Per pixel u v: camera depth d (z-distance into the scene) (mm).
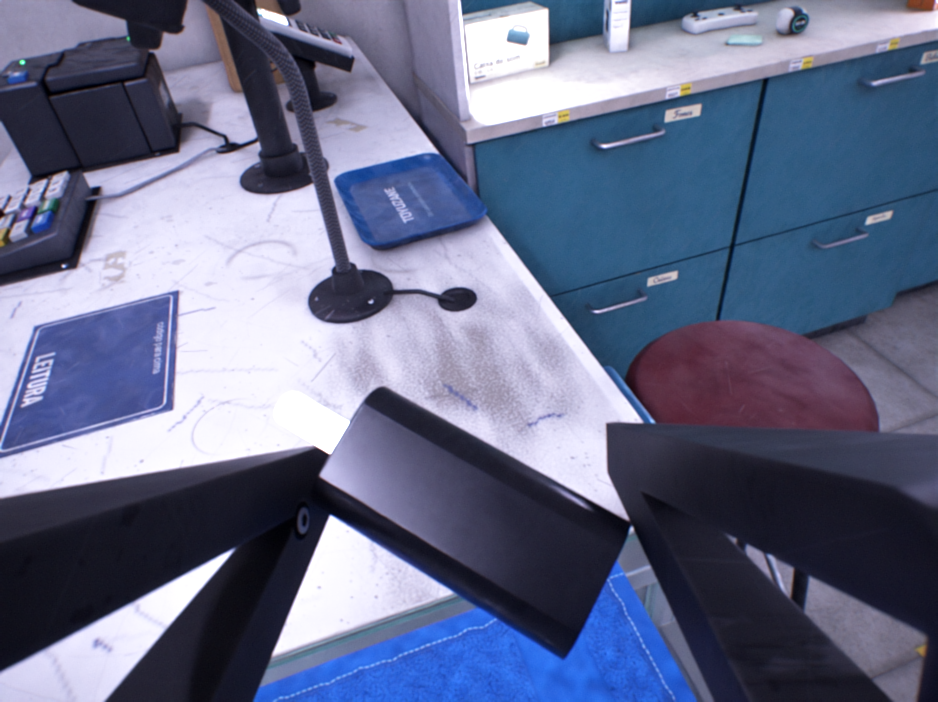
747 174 1330
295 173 764
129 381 503
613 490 382
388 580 351
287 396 111
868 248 1586
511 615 90
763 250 1473
